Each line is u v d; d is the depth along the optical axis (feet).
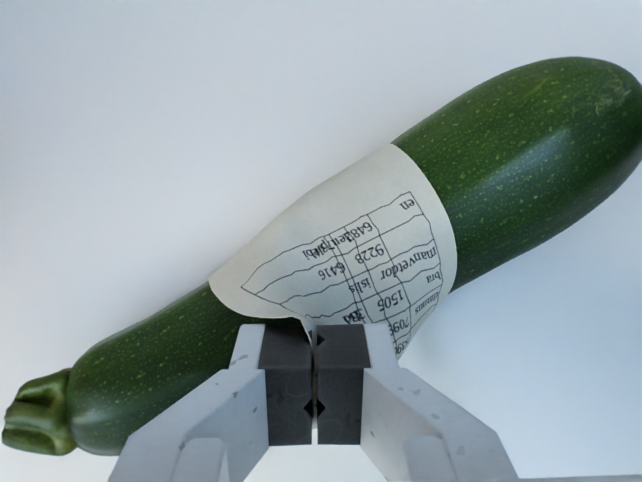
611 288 0.536
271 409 0.276
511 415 0.500
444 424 0.219
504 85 0.413
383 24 0.603
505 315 0.524
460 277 0.418
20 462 0.468
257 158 0.553
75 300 0.507
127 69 0.572
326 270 0.380
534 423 0.499
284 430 0.282
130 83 0.568
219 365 0.380
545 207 0.395
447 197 0.385
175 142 0.553
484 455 0.202
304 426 0.282
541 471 0.488
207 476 0.190
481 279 0.532
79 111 0.557
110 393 0.376
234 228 0.533
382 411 0.256
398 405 0.241
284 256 0.369
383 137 0.566
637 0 0.630
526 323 0.523
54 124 0.552
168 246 0.525
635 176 0.570
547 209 0.396
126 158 0.546
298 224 0.392
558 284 0.535
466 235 0.392
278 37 0.591
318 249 0.384
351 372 0.268
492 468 0.195
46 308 0.503
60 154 0.544
